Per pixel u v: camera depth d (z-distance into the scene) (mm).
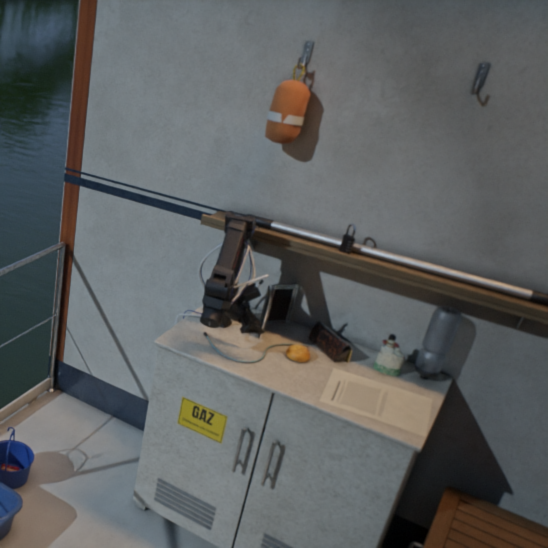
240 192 2393
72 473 2752
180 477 2380
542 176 1852
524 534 2009
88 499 2626
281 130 2123
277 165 2283
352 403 1986
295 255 2345
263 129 2274
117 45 2502
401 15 1932
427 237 2074
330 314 2336
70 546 2413
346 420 1921
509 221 1932
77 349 3110
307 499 2097
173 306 2717
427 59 1928
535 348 1993
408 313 2179
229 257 2058
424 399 2027
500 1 1788
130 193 2670
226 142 2366
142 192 2636
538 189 1867
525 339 2001
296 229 2256
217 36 2268
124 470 2786
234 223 2096
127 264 2788
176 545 2446
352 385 2071
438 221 2042
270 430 2098
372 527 1993
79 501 2613
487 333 2058
